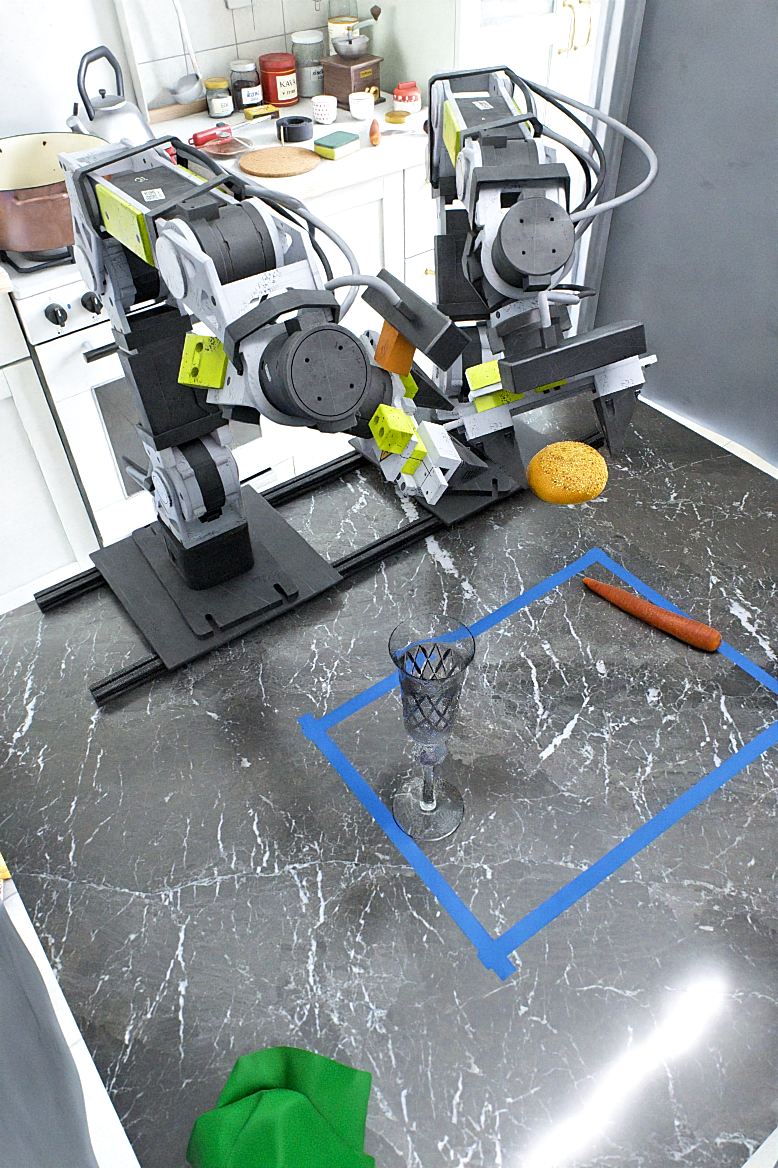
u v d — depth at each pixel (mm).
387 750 850
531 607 987
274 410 565
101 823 797
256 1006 678
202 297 550
